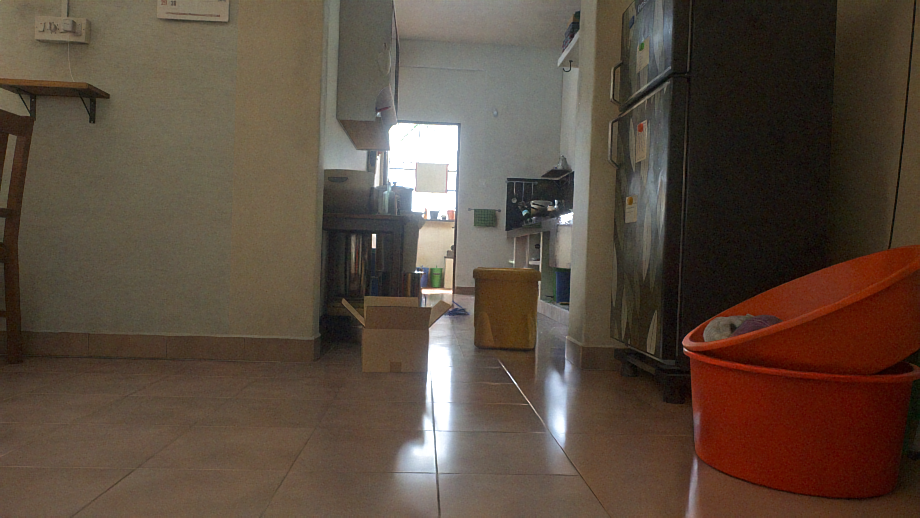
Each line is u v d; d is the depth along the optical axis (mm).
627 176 2345
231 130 2466
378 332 2330
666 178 1966
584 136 2654
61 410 1652
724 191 1971
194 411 1690
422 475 1262
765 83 1973
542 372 2456
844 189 2306
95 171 2438
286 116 2477
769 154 1977
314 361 2503
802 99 1981
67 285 2438
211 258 2469
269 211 2479
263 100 2471
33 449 1336
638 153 2231
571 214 4100
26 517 1006
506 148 7268
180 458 1312
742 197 1974
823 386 1196
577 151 2768
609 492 1206
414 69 7194
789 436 1226
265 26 2468
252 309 2481
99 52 2433
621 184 2414
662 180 1996
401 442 1478
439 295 6975
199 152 2460
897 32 2071
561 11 6206
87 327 2445
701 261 1970
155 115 2448
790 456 1229
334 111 3559
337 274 3453
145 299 2456
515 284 3011
